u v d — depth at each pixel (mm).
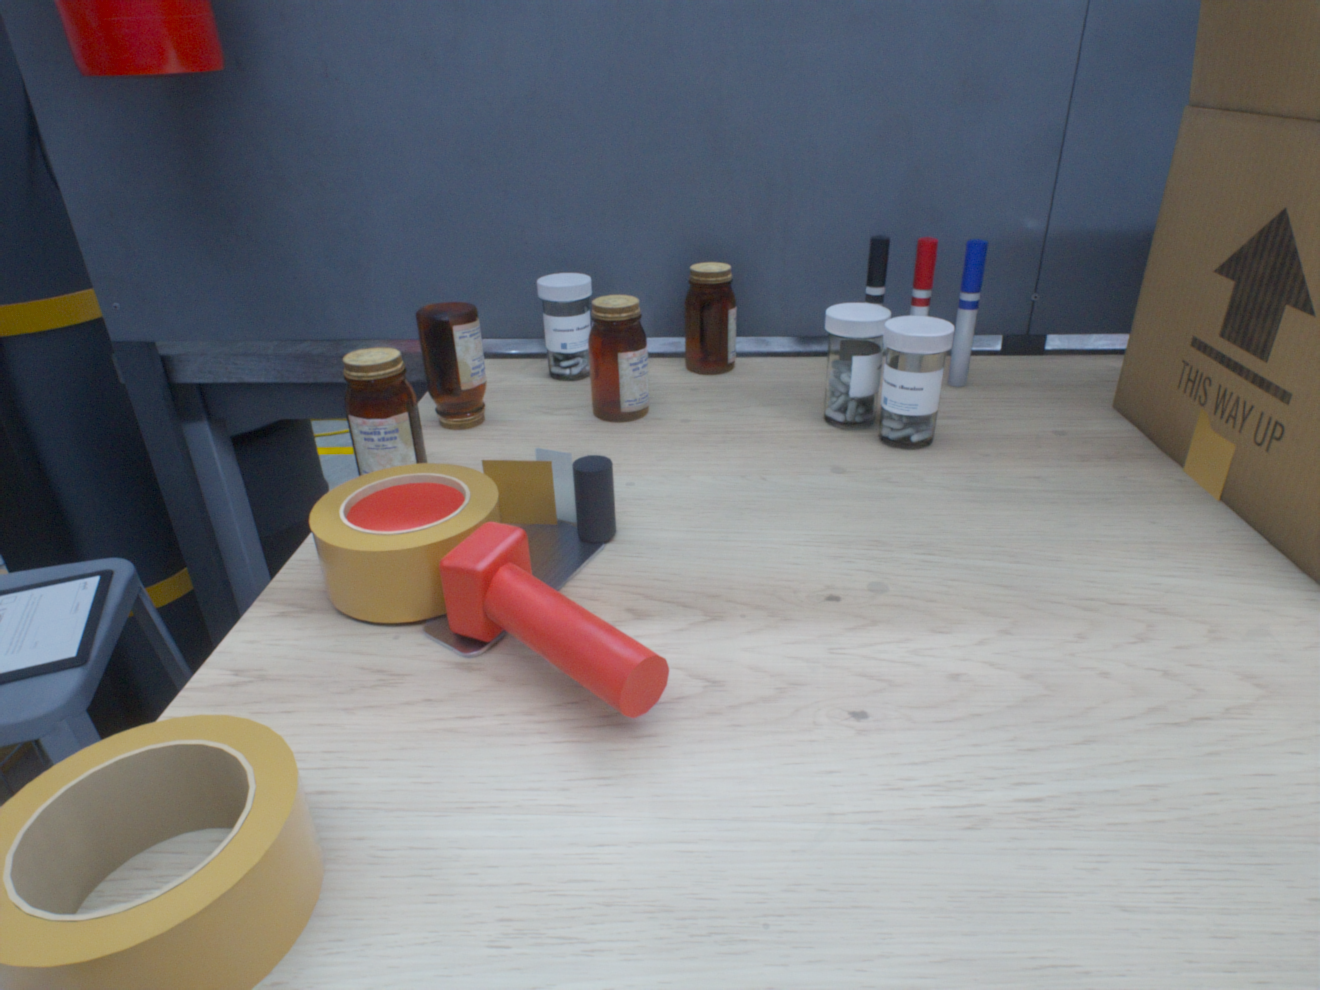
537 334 895
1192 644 452
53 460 1074
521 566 474
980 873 332
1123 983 292
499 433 728
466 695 432
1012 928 311
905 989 292
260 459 1428
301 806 319
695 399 786
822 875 333
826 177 806
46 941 264
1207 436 602
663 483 636
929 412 661
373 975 301
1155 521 567
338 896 330
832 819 357
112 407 1096
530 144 808
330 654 464
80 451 1084
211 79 797
